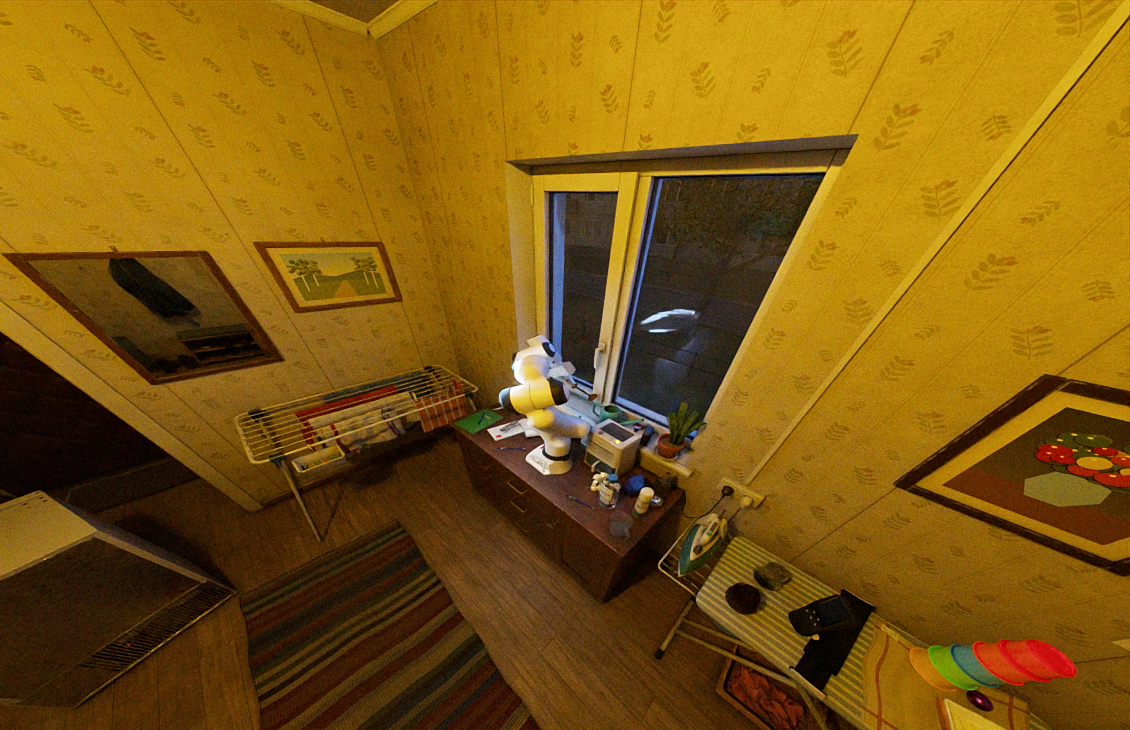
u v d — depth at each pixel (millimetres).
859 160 596
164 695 1211
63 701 1124
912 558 892
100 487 2017
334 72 1251
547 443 1301
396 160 1526
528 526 1732
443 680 1296
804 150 722
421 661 1346
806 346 806
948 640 940
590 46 795
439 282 1952
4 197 943
